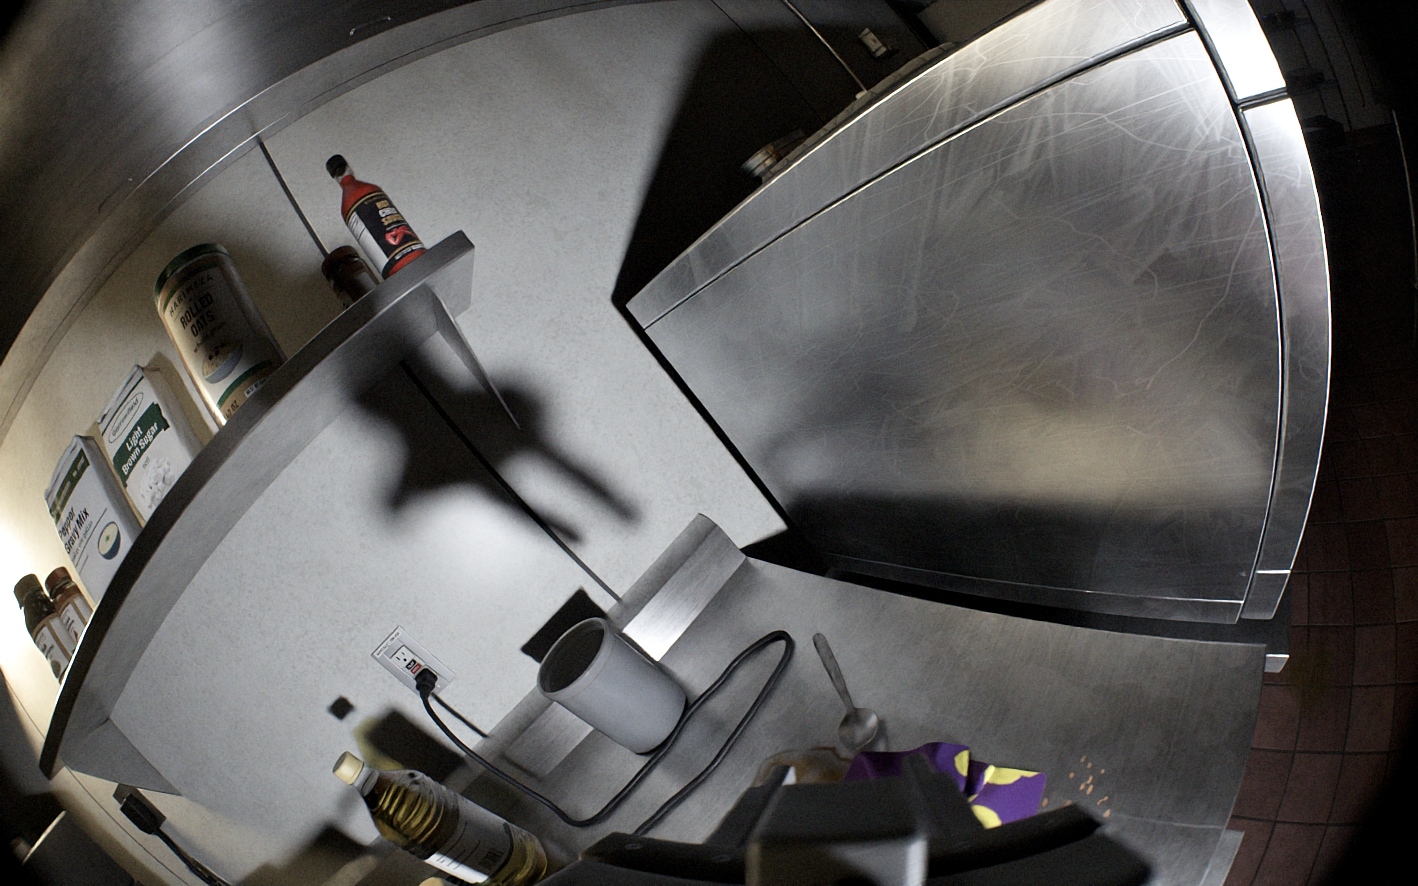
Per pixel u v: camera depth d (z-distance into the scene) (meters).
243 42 0.325
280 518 0.442
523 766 0.524
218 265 0.309
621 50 0.743
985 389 0.302
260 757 0.352
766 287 0.399
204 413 0.387
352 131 0.494
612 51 0.732
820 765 0.336
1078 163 0.150
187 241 0.357
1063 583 0.351
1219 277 0.114
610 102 0.723
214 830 0.247
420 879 0.397
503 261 0.620
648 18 0.784
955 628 0.365
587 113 0.699
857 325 0.356
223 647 0.363
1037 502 0.325
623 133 0.732
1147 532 0.240
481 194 0.605
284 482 0.449
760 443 0.608
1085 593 0.332
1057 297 0.212
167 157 0.254
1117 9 0.072
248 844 0.278
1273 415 0.110
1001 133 0.172
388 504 0.523
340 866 0.361
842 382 0.417
